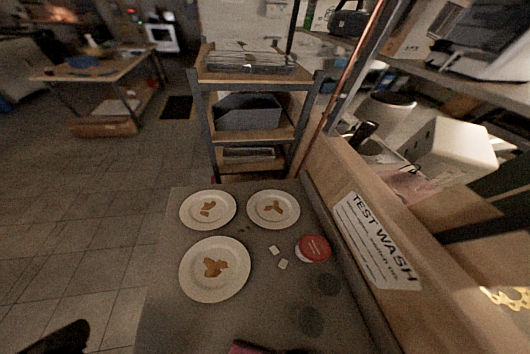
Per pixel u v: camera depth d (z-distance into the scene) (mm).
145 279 1250
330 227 673
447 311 328
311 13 941
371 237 498
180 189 848
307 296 563
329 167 685
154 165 2094
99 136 2416
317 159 776
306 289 577
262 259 637
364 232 524
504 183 1698
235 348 449
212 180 994
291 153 1013
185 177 1981
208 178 1989
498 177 1733
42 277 1225
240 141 876
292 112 1024
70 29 5583
